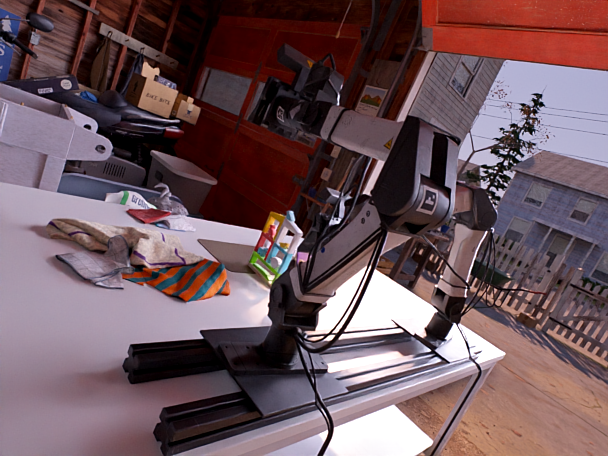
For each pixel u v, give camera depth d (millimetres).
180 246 1067
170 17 4441
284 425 572
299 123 696
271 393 556
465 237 990
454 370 1054
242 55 3992
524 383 3360
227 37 4261
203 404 488
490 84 10271
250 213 3515
